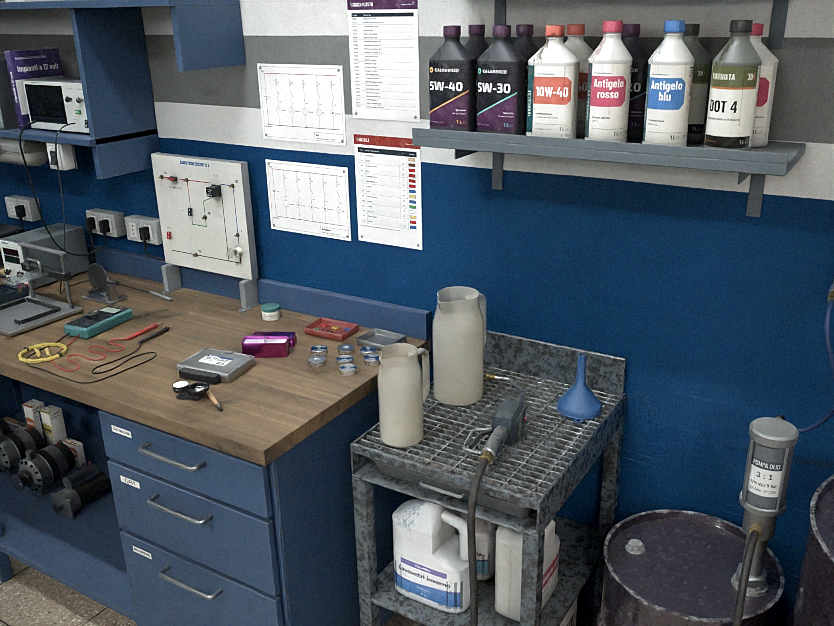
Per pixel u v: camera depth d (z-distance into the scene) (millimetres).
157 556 2081
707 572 1790
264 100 2301
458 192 2068
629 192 1836
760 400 1830
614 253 1901
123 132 2455
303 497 1876
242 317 2431
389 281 2276
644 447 2022
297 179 2330
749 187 1694
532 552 1618
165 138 2562
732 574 1782
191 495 1917
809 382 1761
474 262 2110
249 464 1766
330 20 2105
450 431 1846
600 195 1874
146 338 2270
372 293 2322
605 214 1882
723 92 1452
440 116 1778
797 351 1754
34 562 2521
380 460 1758
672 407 1948
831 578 1382
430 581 1862
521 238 2016
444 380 2093
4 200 3132
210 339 2276
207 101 2419
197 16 2116
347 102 2158
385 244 2242
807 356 1746
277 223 2425
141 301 2580
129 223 2715
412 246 2194
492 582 1968
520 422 1780
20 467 2831
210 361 2072
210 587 1999
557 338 2053
